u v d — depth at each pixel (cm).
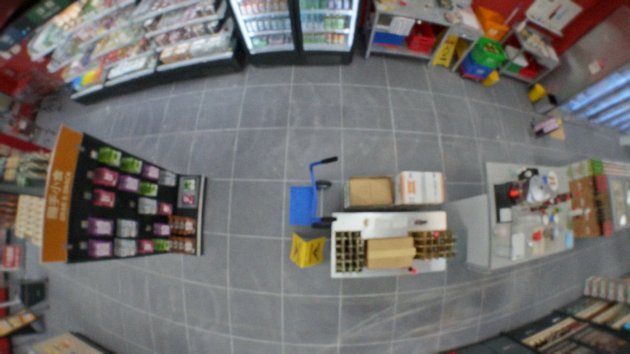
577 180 192.9
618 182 166.1
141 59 237.9
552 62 192.9
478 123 255.3
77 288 207.5
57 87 267.7
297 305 214.3
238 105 262.0
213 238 229.3
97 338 191.2
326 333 207.0
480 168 242.3
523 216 137.1
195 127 257.3
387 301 213.5
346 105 259.6
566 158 244.6
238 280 219.9
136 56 222.1
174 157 249.5
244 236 229.9
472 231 168.3
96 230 97.2
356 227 170.4
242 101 263.2
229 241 228.7
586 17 126.8
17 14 87.4
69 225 85.8
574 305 180.2
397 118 255.9
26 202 81.3
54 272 210.3
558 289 200.0
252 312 212.3
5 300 177.4
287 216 234.0
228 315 210.9
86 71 215.4
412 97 262.2
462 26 184.5
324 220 124.9
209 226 232.0
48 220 69.0
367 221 171.2
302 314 212.1
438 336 201.1
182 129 257.3
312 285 218.9
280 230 231.1
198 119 259.5
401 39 240.7
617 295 132.2
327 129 253.3
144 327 202.2
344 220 171.6
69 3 98.9
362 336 205.4
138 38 192.0
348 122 254.9
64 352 134.0
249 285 218.8
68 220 84.5
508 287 208.6
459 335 199.4
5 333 114.2
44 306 193.5
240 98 264.0
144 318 205.2
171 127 258.5
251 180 242.3
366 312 211.5
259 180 242.2
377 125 254.0
